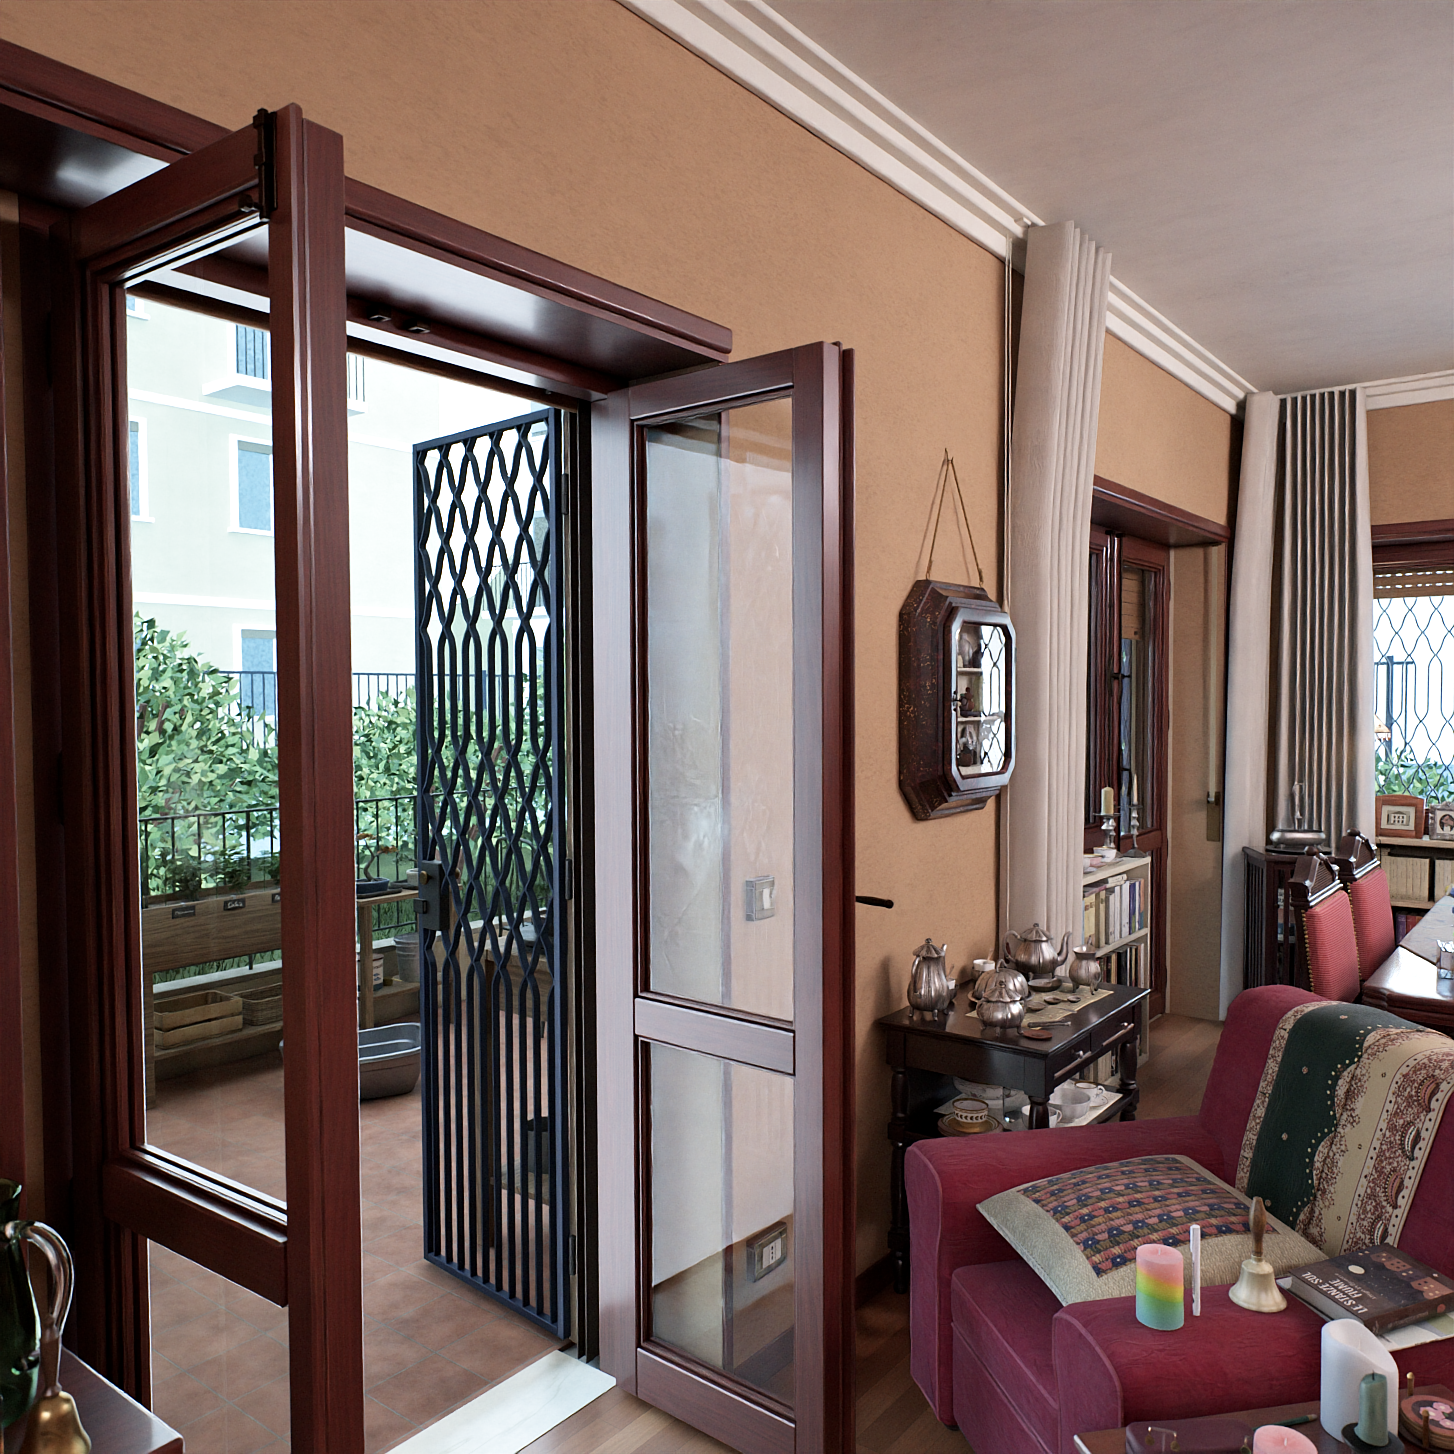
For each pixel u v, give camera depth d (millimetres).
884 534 2995
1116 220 3473
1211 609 5479
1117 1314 1787
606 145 2172
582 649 2651
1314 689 5454
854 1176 2247
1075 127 2901
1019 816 3513
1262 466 5346
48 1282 1677
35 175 1562
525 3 2009
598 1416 2514
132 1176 1590
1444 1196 1928
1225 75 2660
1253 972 5316
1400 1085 2067
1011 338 3570
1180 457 4891
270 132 1315
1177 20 2441
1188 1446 1447
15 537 1624
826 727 2176
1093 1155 2425
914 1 2370
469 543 2939
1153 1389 1662
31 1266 1658
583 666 2654
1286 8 2400
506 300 2064
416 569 3102
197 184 1410
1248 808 5408
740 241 2497
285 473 1325
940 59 2587
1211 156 3061
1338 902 3588
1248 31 2483
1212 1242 1988
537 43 2033
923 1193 2416
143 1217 1573
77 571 1615
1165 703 5534
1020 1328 2093
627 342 2313
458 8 1897
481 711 2952
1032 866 3504
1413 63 2613
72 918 1656
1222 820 5480
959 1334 2317
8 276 1610
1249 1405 1686
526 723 13285
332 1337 1367
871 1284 2995
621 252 2209
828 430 2162
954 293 3271
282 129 1307
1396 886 5442
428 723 3095
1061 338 3420
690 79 2357
